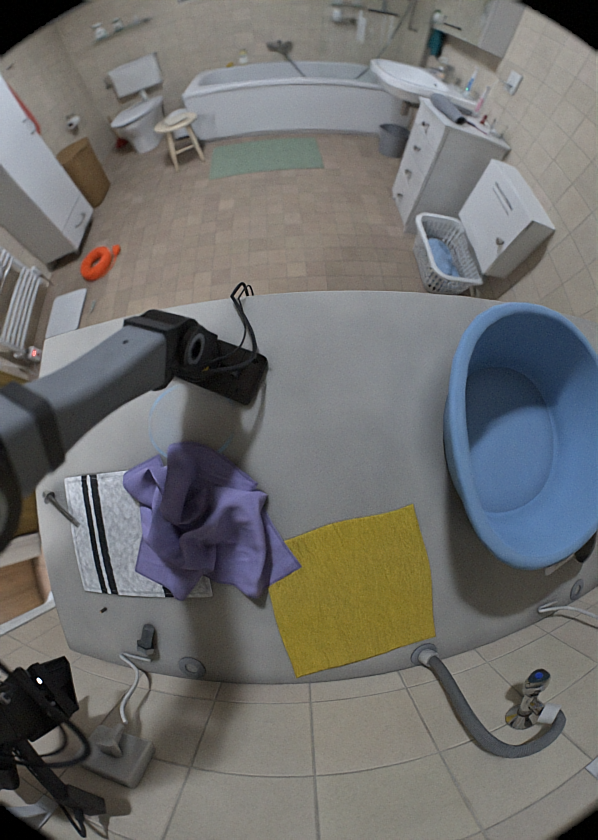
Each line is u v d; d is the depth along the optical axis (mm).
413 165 1067
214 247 1431
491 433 418
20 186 649
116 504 399
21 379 1189
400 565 398
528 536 334
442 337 438
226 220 1454
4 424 113
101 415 201
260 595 372
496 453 414
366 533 403
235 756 208
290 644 381
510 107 504
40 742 108
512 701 220
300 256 1425
